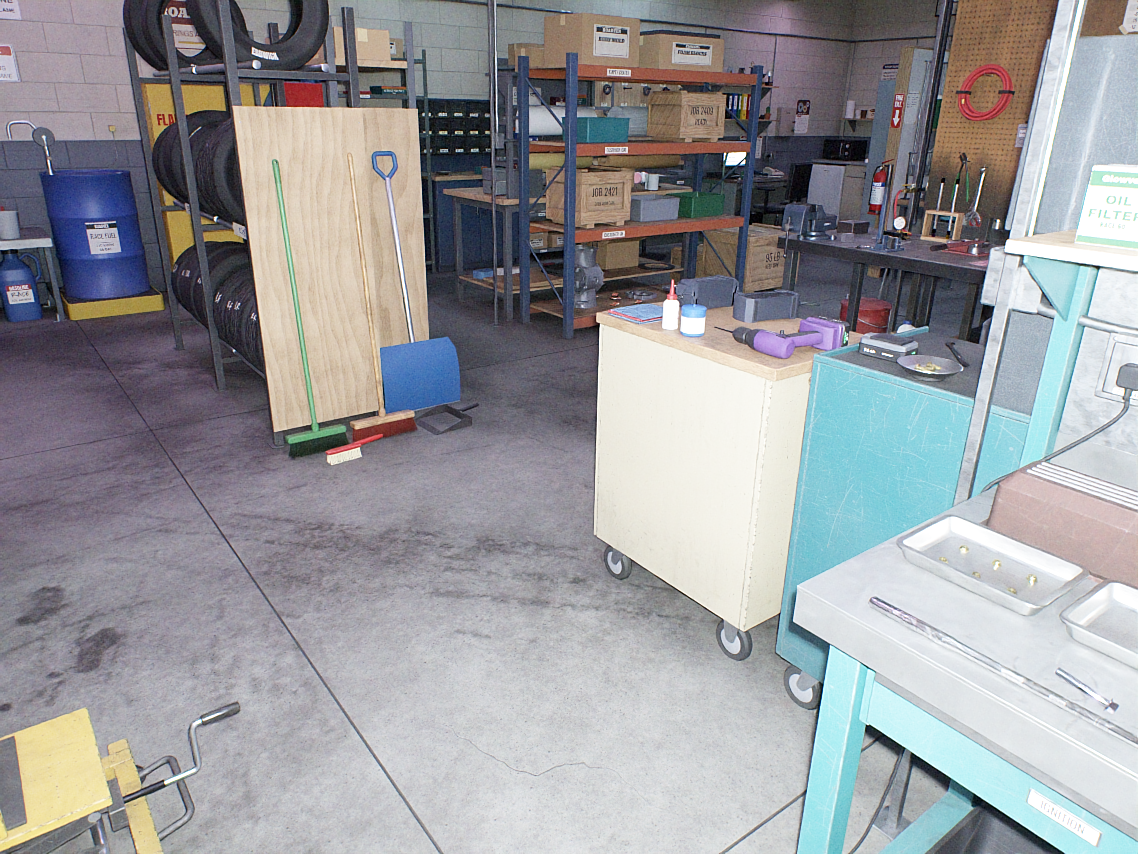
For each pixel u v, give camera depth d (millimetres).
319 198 3558
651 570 2524
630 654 2396
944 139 4385
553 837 1789
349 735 2068
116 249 5970
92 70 6101
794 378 2028
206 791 1892
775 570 2245
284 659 2346
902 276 4762
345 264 3719
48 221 6218
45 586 2675
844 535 1894
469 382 4734
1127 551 1112
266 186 3409
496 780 1938
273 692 2213
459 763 1986
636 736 2082
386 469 3582
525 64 5417
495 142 5515
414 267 4366
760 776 1964
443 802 1874
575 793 1905
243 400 4380
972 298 4448
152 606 2580
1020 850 1453
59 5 5868
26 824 1441
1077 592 1115
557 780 1941
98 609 2560
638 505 2508
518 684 2262
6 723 2086
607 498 2634
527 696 2217
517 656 2377
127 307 6083
